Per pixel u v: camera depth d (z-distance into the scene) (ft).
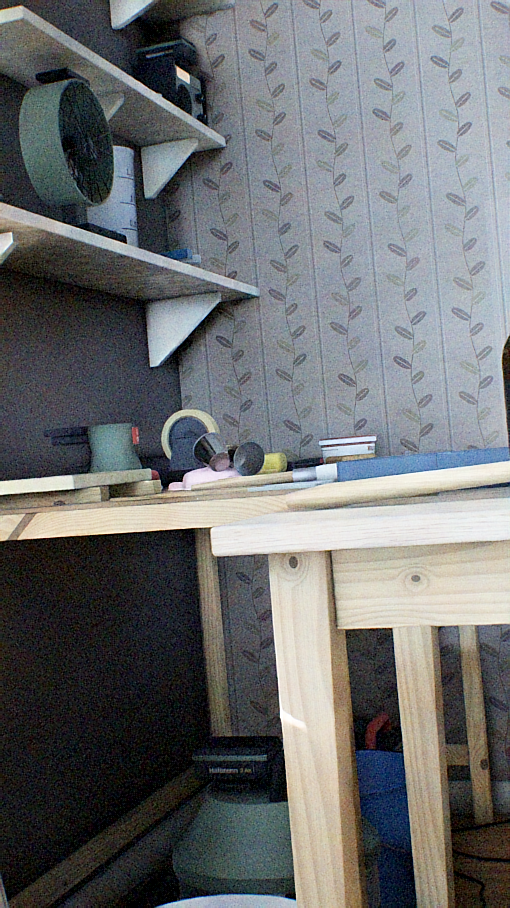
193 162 8.908
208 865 5.239
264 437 8.793
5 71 6.749
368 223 8.507
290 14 8.645
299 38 8.629
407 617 3.204
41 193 6.494
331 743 3.230
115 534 7.725
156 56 8.430
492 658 8.316
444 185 8.332
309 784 3.252
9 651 6.382
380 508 3.422
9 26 6.077
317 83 8.596
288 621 3.263
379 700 8.575
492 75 8.209
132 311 8.263
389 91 8.434
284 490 4.829
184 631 8.683
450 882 4.685
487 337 8.267
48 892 6.203
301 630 3.252
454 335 8.338
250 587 8.858
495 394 8.261
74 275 7.066
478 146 8.251
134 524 5.040
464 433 8.334
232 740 5.647
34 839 6.471
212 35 8.835
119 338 8.024
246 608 8.872
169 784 7.843
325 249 8.610
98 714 7.298
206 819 5.422
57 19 7.527
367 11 8.468
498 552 3.124
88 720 7.169
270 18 8.692
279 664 3.273
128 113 7.755
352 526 3.075
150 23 8.918
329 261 8.603
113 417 7.837
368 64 8.476
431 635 4.610
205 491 5.036
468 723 8.148
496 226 8.226
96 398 7.621
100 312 7.778
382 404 8.510
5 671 6.328
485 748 8.129
